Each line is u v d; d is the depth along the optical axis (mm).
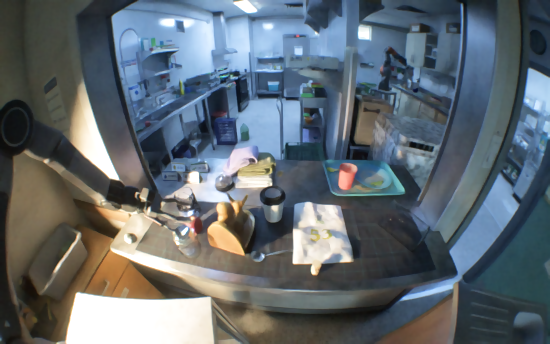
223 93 3592
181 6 2433
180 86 2811
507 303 216
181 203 482
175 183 849
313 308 1045
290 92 5523
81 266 575
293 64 1597
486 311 256
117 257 757
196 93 2834
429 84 2871
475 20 206
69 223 738
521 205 510
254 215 663
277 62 5622
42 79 359
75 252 546
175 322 403
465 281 958
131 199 365
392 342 631
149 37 1957
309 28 4859
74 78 358
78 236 576
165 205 724
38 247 471
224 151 3066
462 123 385
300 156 2531
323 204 700
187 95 2791
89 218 878
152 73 1958
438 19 1980
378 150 1488
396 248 506
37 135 143
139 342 329
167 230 616
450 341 258
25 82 334
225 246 539
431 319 442
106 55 424
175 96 2837
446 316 361
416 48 2679
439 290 1007
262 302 1057
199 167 900
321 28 2706
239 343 854
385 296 894
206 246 565
